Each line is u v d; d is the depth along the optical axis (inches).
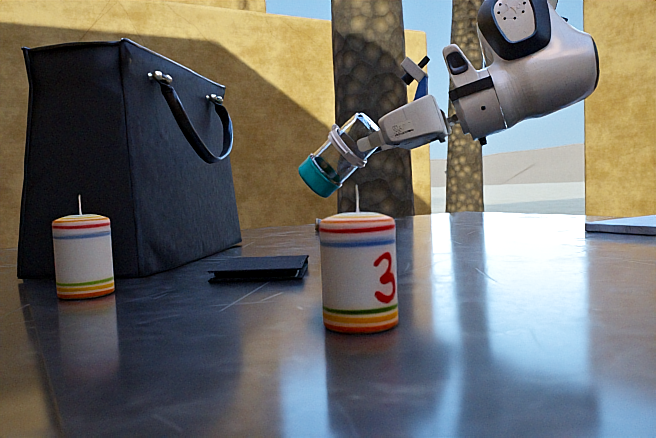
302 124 162.86
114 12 137.59
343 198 119.97
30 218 25.97
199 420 9.42
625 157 219.87
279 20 158.26
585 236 35.18
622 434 8.31
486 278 21.48
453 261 26.20
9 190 128.37
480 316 15.67
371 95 115.28
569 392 9.98
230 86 152.21
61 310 18.73
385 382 10.84
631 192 218.69
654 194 210.96
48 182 25.86
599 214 231.18
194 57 147.29
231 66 152.13
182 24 145.50
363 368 11.71
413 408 9.56
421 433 8.61
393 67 116.39
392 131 28.37
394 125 28.31
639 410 9.12
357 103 116.14
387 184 116.37
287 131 160.70
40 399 10.96
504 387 10.34
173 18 144.36
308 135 163.91
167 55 143.99
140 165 25.63
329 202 168.06
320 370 11.69
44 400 10.89
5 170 127.85
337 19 118.12
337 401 10.00
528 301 17.29
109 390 11.01
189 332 15.20
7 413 10.32
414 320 15.52
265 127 157.46
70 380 11.69
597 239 33.36
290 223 162.22
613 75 221.92
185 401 10.28
